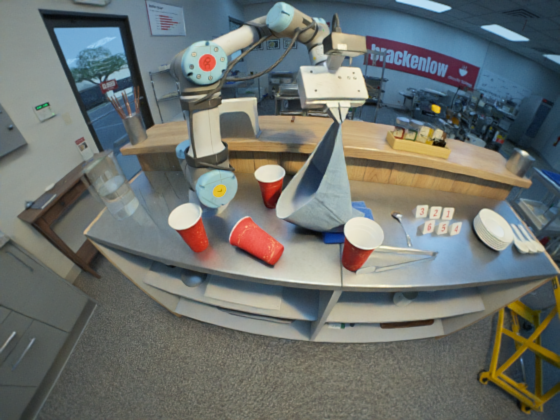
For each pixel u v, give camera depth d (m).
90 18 0.864
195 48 0.216
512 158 0.491
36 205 0.729
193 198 0.517
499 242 0.388
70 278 1.109
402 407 0.663
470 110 2.647
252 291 0.725
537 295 0.939
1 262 0.411
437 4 2.233
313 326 0.840
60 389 0.536
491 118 2.350
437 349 0.875
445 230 0.484
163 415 0.614
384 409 0.674
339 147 0.379
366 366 0.881
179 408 0.663
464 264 0.401
